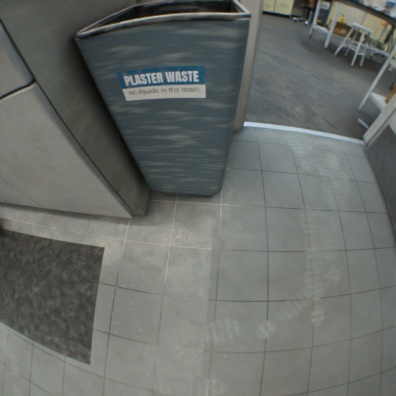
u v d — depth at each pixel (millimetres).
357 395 350
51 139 295
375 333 463
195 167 564
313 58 1655
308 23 3063
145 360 522
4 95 199
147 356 530
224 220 770
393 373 350
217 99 339
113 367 503
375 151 828
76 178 429
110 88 323
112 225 785
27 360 474
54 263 700
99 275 680
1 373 415
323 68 1516
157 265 697
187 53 256
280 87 1255
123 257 716
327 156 907
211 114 376
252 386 453
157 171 602
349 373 408
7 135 278
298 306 582
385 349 416
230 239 731
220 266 683
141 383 476
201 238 740
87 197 532
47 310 596
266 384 451
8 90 184
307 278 629
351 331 494
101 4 271
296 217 754
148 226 775
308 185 825
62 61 234
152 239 748
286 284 628
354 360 431
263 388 444
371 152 866
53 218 815
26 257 712
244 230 744
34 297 620
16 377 422
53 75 225
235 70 279
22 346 504
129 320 597
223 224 762
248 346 532
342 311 542
